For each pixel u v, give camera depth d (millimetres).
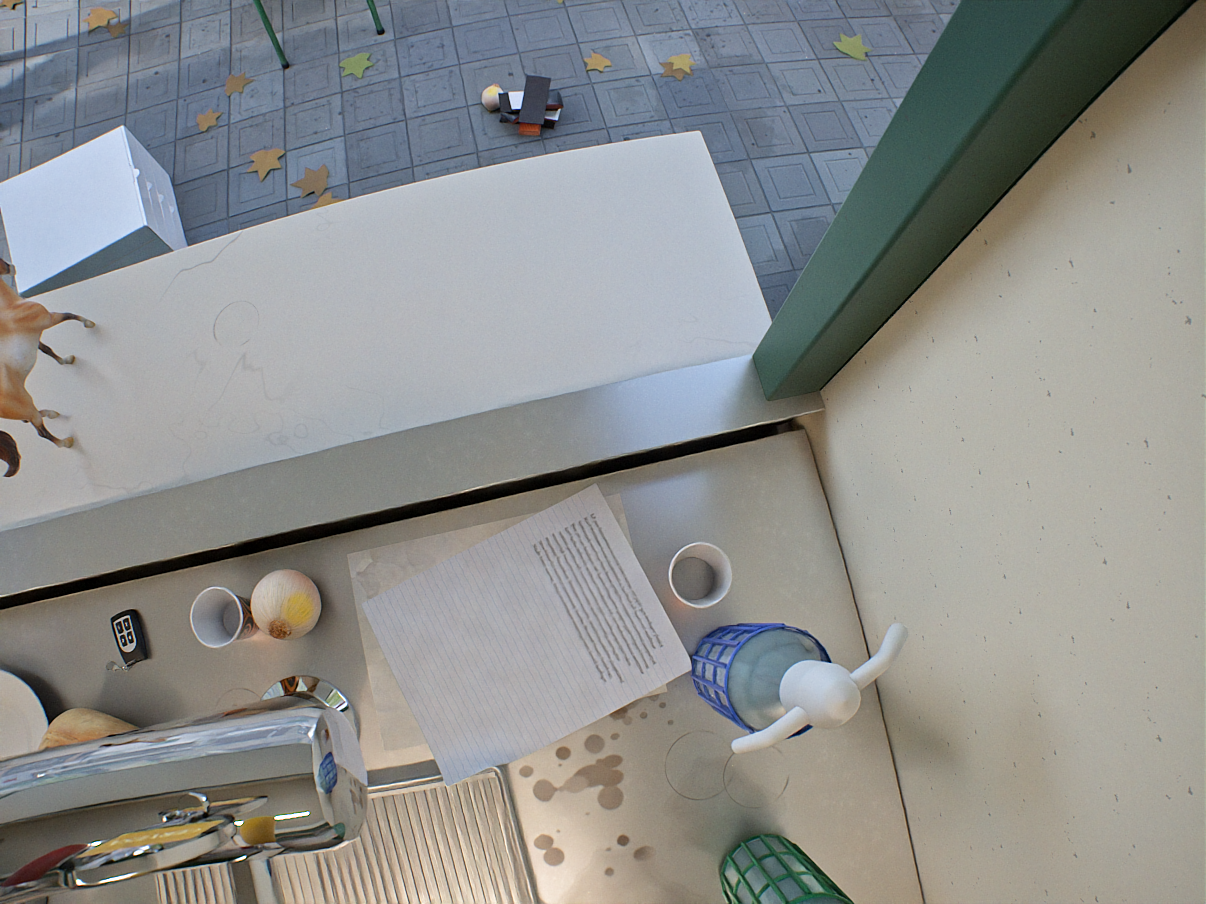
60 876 218
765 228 1818
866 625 661
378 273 701
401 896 594
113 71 1971
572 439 646
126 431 656
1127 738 311
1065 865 376
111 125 1913
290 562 676
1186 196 225
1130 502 288
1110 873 338
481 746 633
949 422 444
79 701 634
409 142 1883
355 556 679
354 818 314
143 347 680
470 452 642
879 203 364
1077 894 369
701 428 650
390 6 2034
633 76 1948
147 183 1637
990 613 433
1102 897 347
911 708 583
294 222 717
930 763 557
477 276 700
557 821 620
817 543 688
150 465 648
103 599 661
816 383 631
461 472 637
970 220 352
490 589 673
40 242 1519
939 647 515
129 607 660
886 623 612
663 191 729
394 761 631
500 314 690
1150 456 270
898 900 599
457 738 636
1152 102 229
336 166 1858
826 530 691
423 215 718
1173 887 297
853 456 617
